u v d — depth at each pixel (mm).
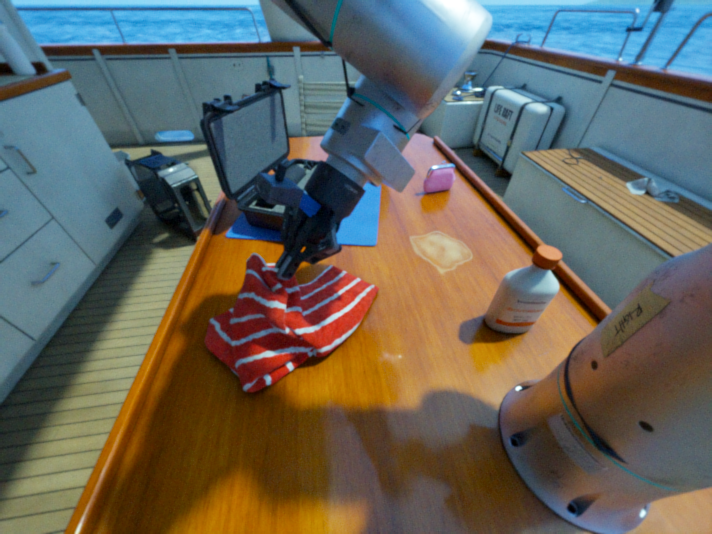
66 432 1014
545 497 303
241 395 391
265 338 408
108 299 1471
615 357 215
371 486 317
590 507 280
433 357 433
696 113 1386
